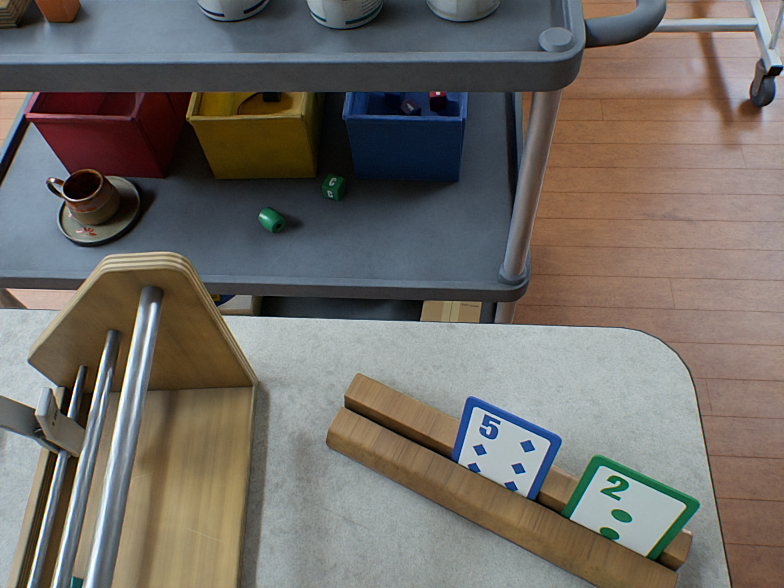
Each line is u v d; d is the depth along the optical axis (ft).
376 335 1.788
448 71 1.777
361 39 1.874
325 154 3.235
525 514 1.457
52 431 1.359
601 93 5.578
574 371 1.698
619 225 4.875
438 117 2.754
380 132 2.860
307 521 1.549
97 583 0.990
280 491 1.589
